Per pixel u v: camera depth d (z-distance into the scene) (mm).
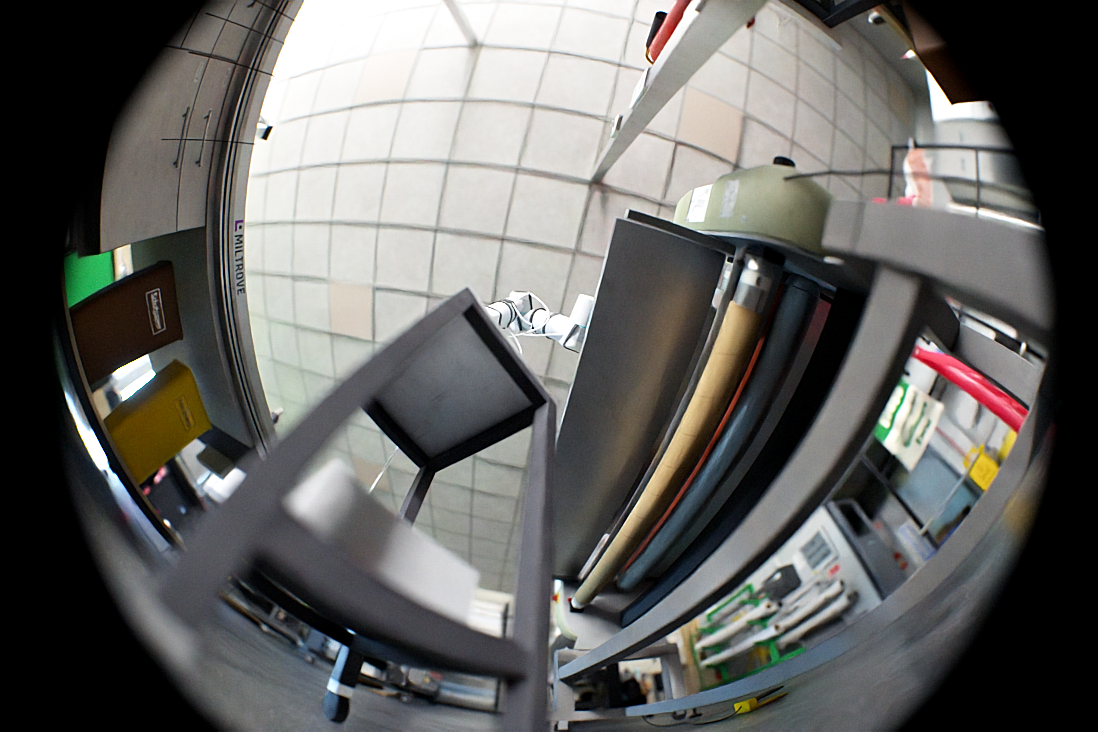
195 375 725
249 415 828
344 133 1829
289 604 261
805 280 635
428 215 2243
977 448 833
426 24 1382
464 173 2102
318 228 2218
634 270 723
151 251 448
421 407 758
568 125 1933
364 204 2162
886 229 171
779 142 1819
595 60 1647
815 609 2260
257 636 610
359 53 1432
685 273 720
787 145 1818
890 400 199
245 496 105
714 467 908
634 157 2034
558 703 705
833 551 2426
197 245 495
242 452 942
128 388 1610
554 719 628
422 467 807
